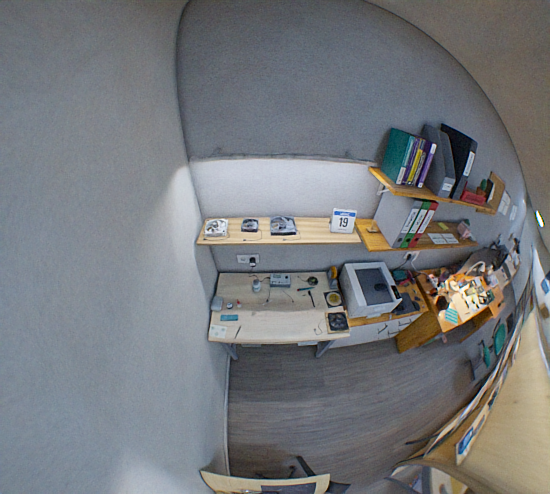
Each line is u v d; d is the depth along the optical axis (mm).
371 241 969
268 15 389
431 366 1348
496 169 750
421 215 780
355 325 1175
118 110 313
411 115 681
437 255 1455
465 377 998
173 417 467
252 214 1089
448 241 986
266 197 1016
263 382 1433
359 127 757
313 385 1409
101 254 333
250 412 1209
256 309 1211
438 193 690
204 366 950
